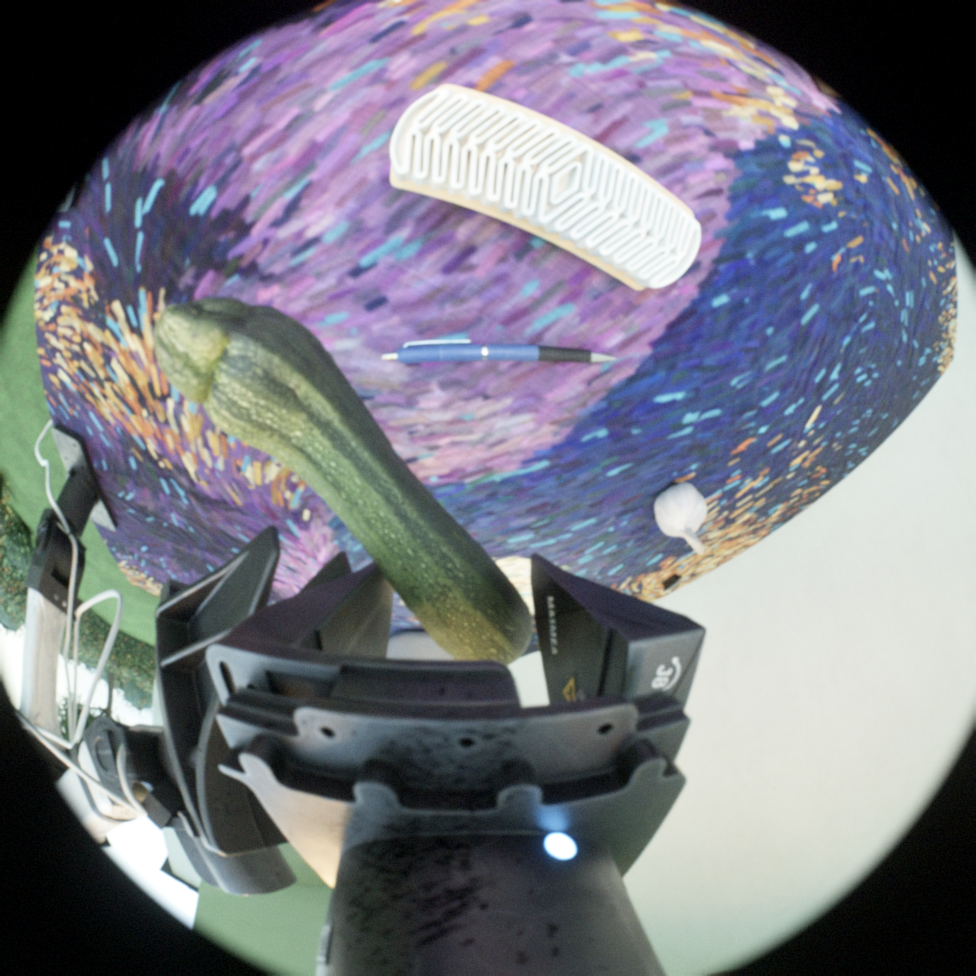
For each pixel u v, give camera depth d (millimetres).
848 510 450
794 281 143
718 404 239
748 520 406
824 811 209
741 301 165
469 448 259
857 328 158
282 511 293
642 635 62
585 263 154
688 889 312
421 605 108
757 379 217
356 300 158
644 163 102
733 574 661
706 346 196
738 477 322
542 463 279
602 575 474
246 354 55
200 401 54
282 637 54
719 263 146
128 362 131
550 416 241
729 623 628
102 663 100
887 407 232
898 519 333
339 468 83
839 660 374
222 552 343
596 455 277
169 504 260
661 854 443
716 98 52
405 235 134
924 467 278
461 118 74
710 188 106
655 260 128
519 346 188
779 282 147
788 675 462
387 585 117
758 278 148
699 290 163
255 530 313
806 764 322
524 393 224
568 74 61
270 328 59
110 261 65
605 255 134
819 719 354
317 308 156
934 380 171
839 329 165
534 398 227
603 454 277
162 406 173
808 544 521
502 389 219
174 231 82
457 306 171
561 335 191
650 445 273
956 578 160
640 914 330
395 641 559
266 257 123
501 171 94
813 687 401
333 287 149
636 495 328
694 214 122
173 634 86
